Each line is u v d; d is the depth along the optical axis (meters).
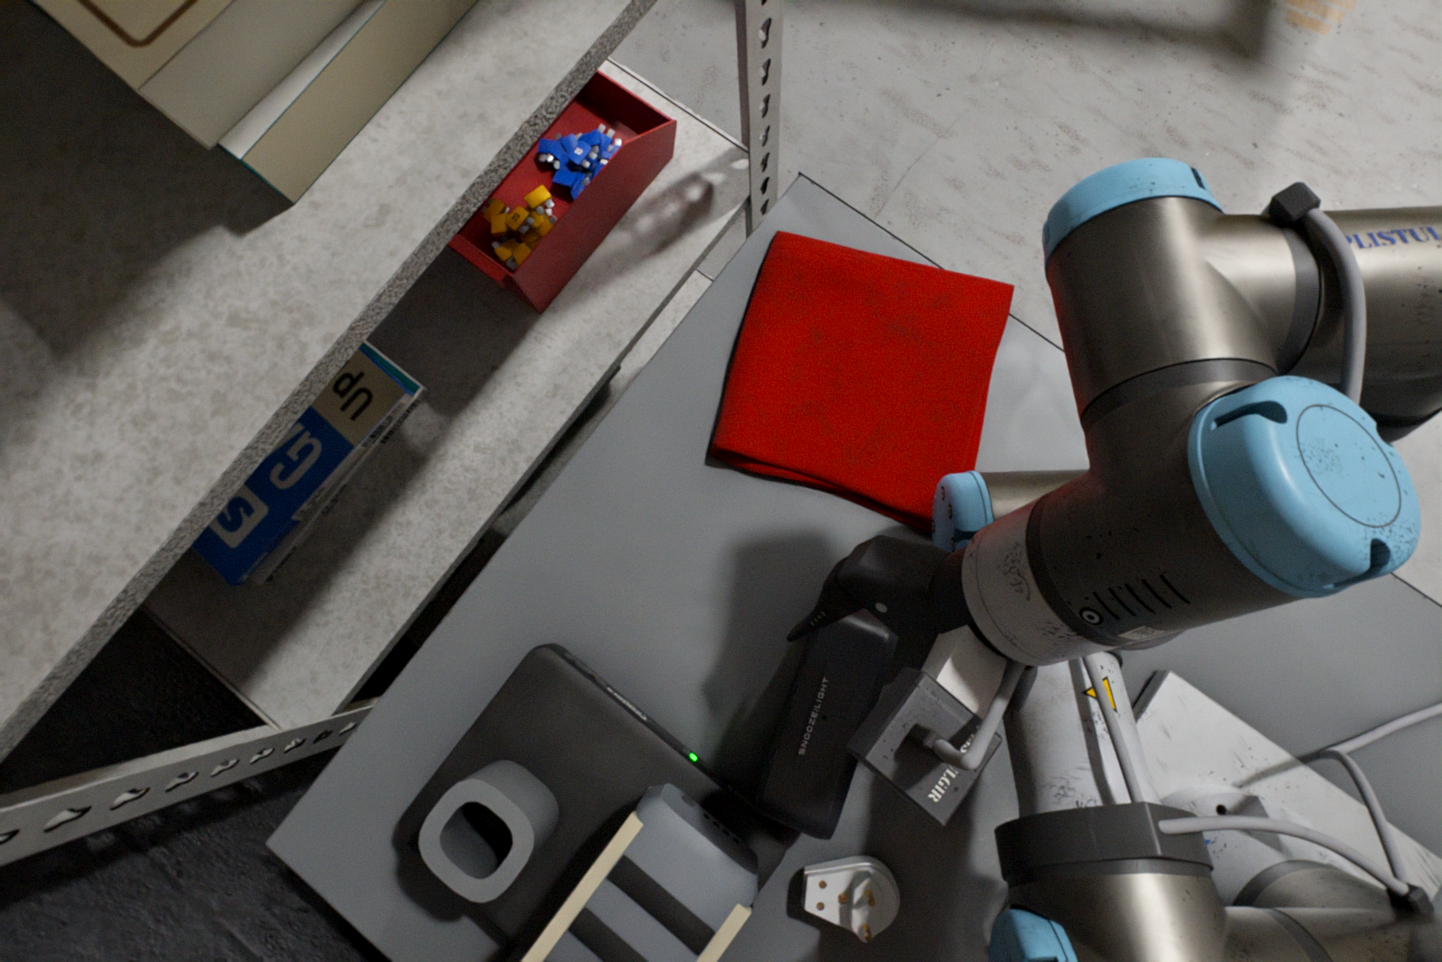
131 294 0.350
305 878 0.524
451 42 0.366
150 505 0.332
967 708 0.310
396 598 0.627
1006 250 1.528
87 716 0.603
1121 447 0.258
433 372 0.659
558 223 0.592
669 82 1.621
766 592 0.545
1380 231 0.268
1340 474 0.218
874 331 0.568
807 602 0.543
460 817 0.469
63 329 0.348
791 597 0.544
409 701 0.542
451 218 0.356
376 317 0.355
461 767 0.500
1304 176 1.531
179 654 0.759
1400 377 0.286
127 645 0.716
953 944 0.502
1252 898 0.404
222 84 0.304
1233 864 0.427
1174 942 0.321
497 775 0.464
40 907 0.449
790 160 1.579
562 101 0.370
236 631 0.627
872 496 0.544
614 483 0.563
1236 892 0.415
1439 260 0.263
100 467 0.336
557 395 0.651
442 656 0.546
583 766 0.497
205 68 0.295
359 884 0.522
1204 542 0.230
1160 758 0.502
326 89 0.330
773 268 0.570
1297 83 1.566
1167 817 0.346
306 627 0.625
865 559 0.381
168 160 0.361
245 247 0.352
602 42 0.367
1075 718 0.387
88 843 0.506
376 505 0.640
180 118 0.300
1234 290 0.264
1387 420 0.311
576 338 0.659
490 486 0.640
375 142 0.358
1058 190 1.546
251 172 0.354
